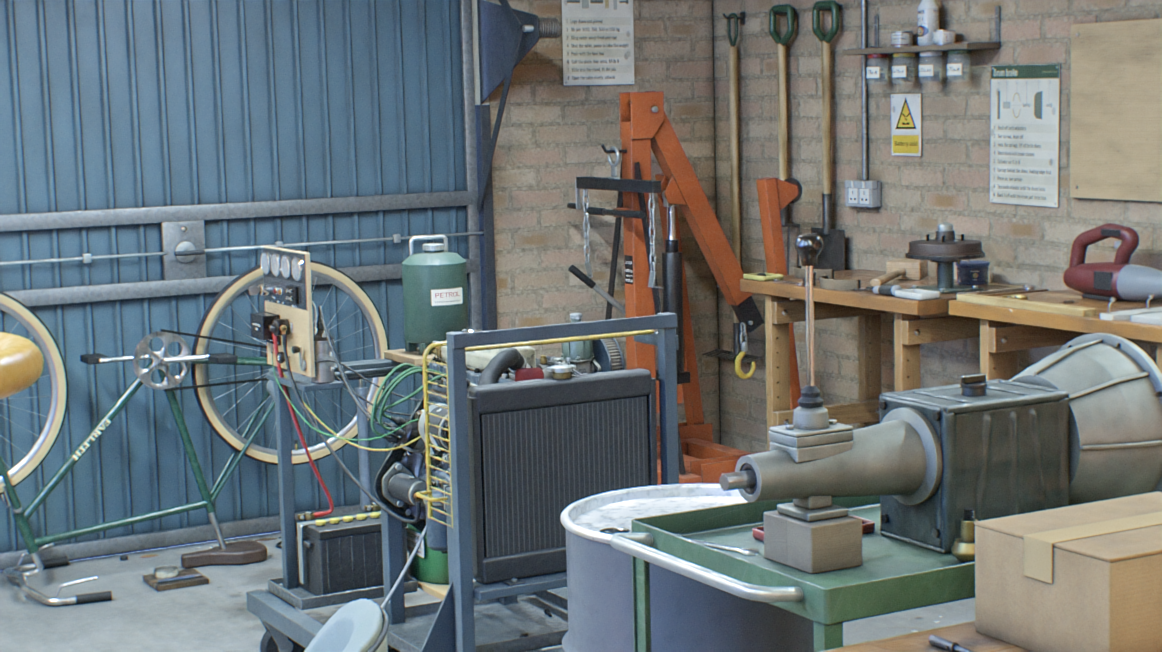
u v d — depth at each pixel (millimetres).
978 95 5988
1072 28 5582
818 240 2713
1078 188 5612
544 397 4075
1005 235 5932
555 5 6927
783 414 6176
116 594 5806
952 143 6113
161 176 6273
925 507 2834
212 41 6307
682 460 6483
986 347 5377
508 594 4033
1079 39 5561
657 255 7233
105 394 6251
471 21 6721
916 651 2408
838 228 6677
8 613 5624
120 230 6224
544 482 4101
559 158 6994
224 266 6395
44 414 6162
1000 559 2433
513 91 6877
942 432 2786
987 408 2814
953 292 5650
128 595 5790
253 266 6440
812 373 2746
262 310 6483
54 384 5844
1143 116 5369
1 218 6007
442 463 4511
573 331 4077
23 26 6017
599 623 3220
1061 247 5722
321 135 6526
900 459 2780
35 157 6072
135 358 5922
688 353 7175
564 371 4095
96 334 6218
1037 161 5771
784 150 6832
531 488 4087
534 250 6981
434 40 6695
